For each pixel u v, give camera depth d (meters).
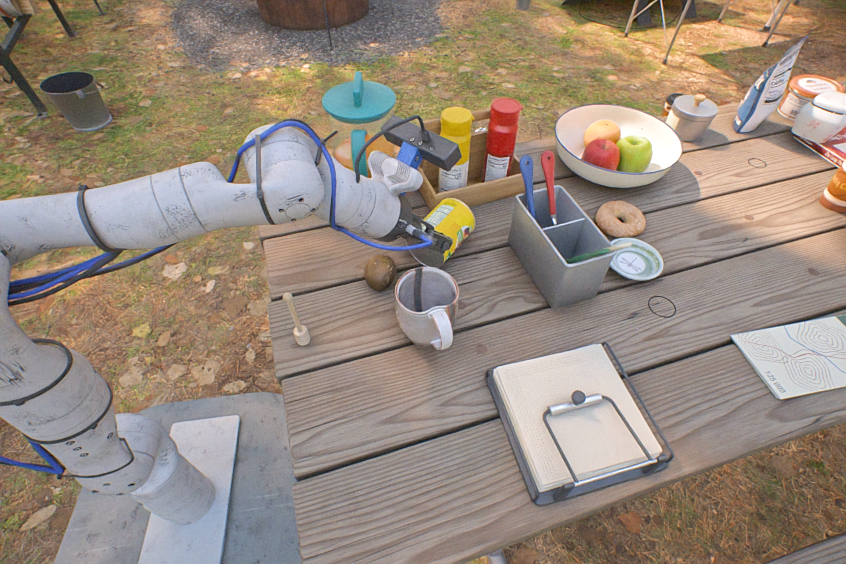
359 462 0.581
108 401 0.604
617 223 0.835
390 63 2.921
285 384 0.648
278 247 0.821
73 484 1.263
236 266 1.787
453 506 0.547
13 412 0.507
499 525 0.534
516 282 0.775
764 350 0.688
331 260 0.803
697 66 2.938
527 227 0.747
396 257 0.809
